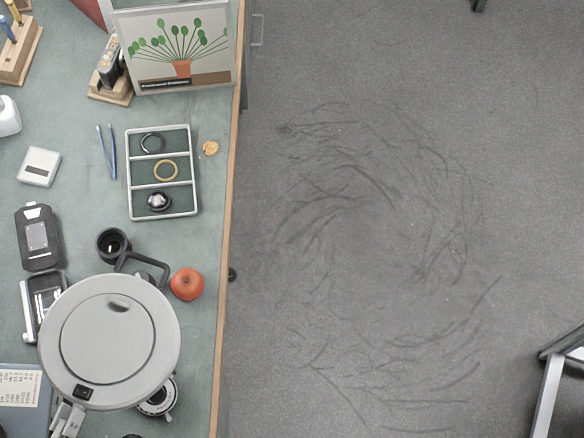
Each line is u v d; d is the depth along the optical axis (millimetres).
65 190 1563
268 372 2295
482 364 2316
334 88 2649
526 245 2456
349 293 2388
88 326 1099
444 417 2258
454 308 2377
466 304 2382
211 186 1572
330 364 2308
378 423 2248
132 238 1529
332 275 2408
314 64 2682
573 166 2560
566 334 2110
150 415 1382
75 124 1617
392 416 2256
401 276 2411
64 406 1036
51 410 1331
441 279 2410
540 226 2480
